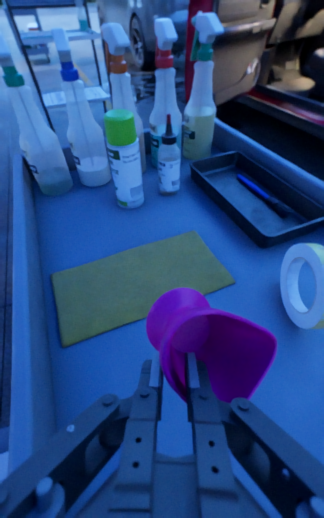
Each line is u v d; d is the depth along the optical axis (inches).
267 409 11.64
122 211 22.61
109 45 19.72
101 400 4.79
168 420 11.51
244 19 67.73
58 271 18.03
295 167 21.36
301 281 16.49
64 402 12.22
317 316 11.85
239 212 19.11
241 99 98.11
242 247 18.87
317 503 3.13
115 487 3.07
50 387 12.41
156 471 3.51
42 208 23.49
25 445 8.97
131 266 17.73
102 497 3.24
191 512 3.06
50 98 84.63
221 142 29.47
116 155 19.02
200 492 2.98
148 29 163.04
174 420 11.50
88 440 4.09
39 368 11.79
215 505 2.84
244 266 17.59
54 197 24.68
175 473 3.48
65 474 3.76
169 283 16.56
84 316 15.10
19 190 20.74
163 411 11.76
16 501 3.22
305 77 101.35
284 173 22.12
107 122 17.56
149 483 3.15
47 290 16.91
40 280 17.02
